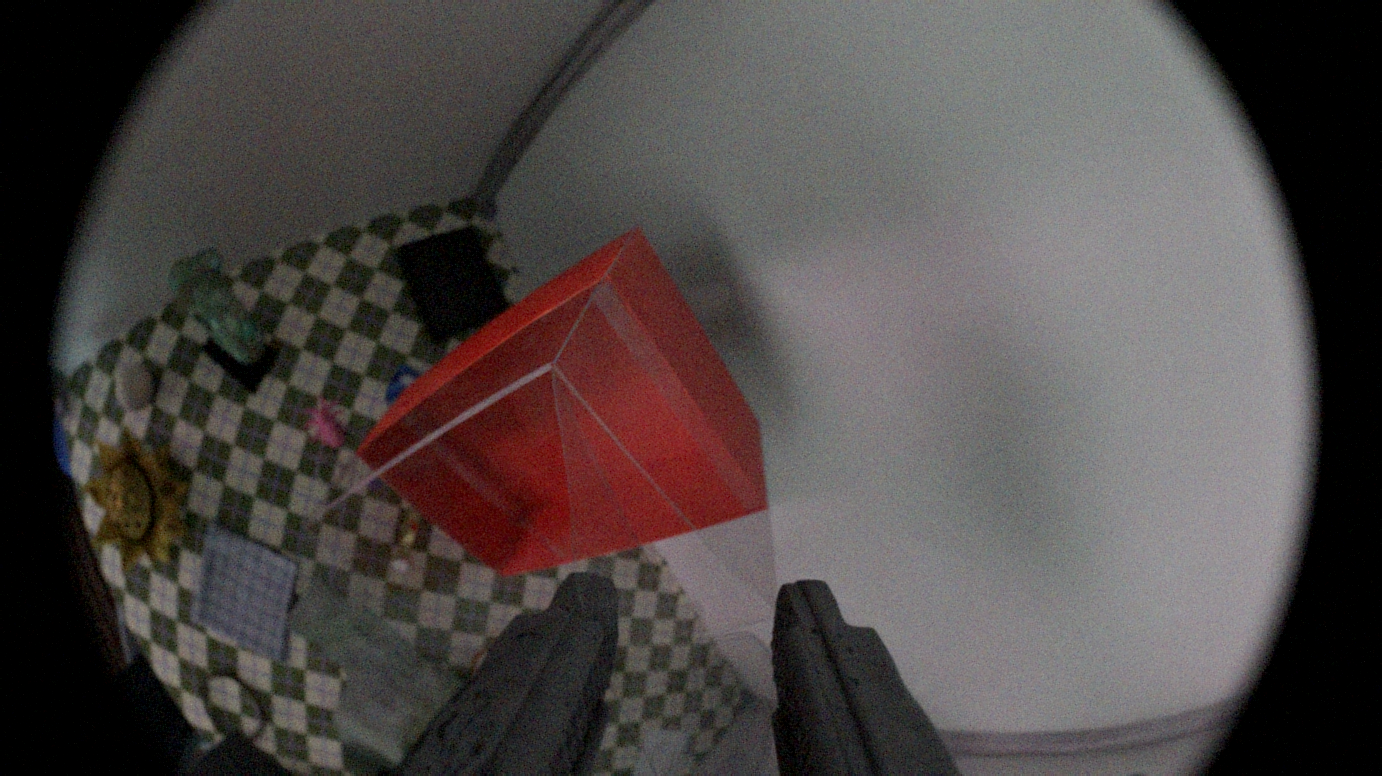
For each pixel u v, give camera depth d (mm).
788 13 190
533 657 59
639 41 257
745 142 257
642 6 233
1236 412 98
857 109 203
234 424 238
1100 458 186
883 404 282
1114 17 63
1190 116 61
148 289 143
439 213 419
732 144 263
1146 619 172
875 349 269
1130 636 185
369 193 315
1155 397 147
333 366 320
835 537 358
